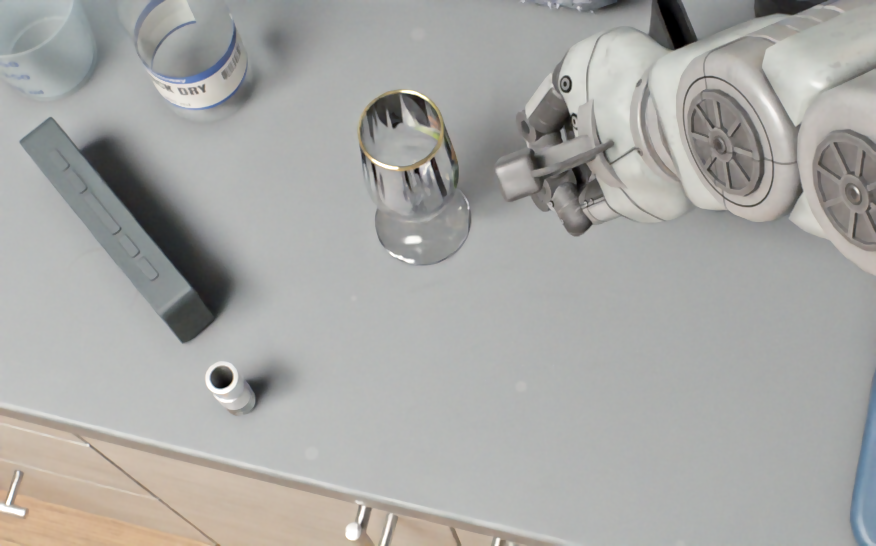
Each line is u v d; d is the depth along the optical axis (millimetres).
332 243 1035
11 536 1860
